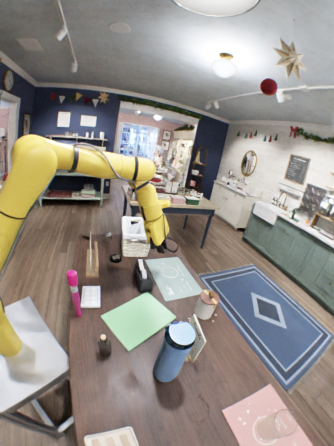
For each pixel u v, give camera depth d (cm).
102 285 72.5
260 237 321.5
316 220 258.3
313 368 114.2
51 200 371.8
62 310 142.0
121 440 23.0
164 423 29.5
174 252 109.1
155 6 82.7
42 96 284.0
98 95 333.0
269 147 358.7
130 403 33.2
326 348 134.4
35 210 309.9
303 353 132.0
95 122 357.5
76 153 36.7
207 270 251.9
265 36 93.3
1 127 485.4
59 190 384.9
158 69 214.7
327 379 99.7
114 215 364.4
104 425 26.0
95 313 58.6
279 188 332.0
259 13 69.6
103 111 354.2
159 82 271.3
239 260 292.4
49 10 71.1
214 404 35.5
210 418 31.5
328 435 50.9
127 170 46.8
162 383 40.4
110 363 43.0
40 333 51.6
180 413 32.6
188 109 421.1
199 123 449.6
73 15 85.7
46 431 39.6
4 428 38.2
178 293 77.4
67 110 321.9
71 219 310.0
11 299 129.6
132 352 48.2
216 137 485.6
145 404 33.7
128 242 91.5
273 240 292.6
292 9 53.9
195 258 275.7
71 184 398.4
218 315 69.0
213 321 65.7
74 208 357.0
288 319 177.7
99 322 55.6
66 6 71.8
